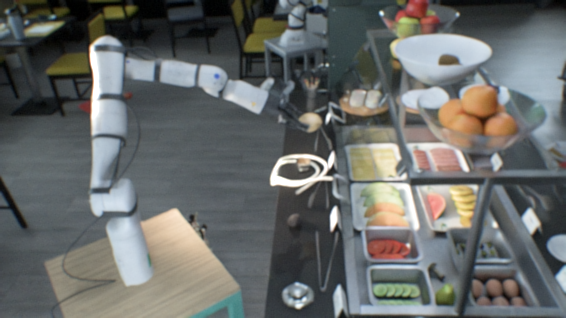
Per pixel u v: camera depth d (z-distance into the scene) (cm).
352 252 144.6
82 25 698.6
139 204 323.0
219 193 329.0
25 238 299.0
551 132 375.5
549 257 140.2
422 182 102.4
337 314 124.2
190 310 130.7
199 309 131.6
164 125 419.7
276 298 132.2
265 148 377.3
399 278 143.8
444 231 162.7
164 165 363.5
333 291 133.3
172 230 159.7
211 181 341.9
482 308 124.6
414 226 165.6
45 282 266.0
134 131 413.0
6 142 407.8
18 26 392.0
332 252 141.6
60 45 588.6
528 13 639.3
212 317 239.4
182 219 164.4
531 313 122.6
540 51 522.7
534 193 161.9
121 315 130.5
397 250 154.1
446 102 112.1
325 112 227.1
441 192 181.9
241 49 445.8
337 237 147.9
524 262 144.6
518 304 131.3
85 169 364.4
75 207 323.8
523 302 131.6
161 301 133.9
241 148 379.2
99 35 429.5
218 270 142.9
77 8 680.1
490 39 563.7
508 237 156.6
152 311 131.1
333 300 130.6
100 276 143.4
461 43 146.9
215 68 145.3
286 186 177.3
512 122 102.6
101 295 137.0
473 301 130.1
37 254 285.8
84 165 369.5
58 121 437.2
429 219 167.5
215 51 578.4
